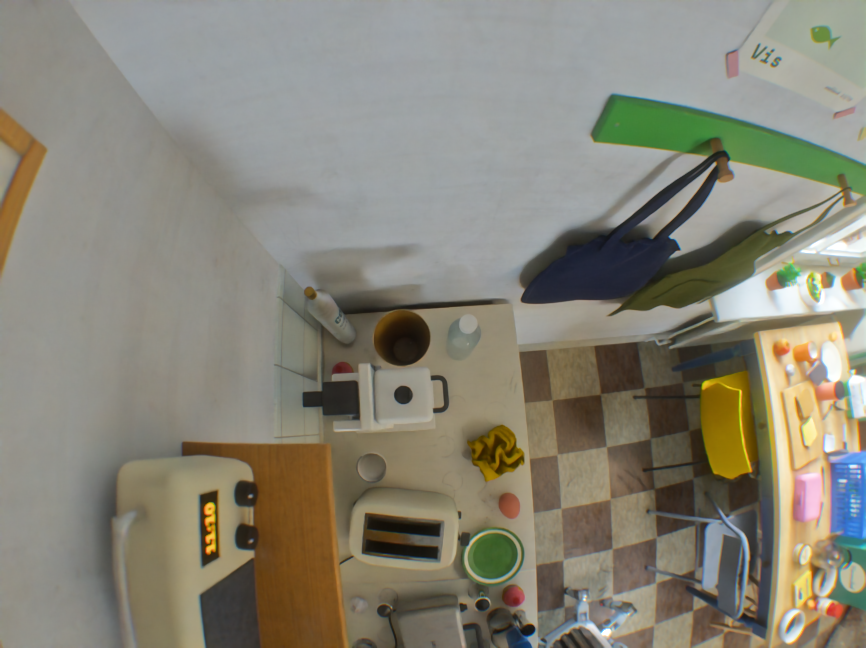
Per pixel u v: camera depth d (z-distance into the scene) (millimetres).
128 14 201
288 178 502
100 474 247
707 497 1661
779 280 1104
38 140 178
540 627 1572
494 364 1047
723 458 1193
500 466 950
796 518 977
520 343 1832
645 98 366
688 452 1807
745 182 512
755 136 377
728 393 1179
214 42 264
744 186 524
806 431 1059
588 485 1780
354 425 714
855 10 145
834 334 1172
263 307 686
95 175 254
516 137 454
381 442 992
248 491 313
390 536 753
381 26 284
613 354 1964
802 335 1208
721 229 696
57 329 218
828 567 838
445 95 380
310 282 896
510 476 966
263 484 377
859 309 1241
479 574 884
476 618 856
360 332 1072
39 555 157
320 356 1029
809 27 196
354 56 316
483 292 1060
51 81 174
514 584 883
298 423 816
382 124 420
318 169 492
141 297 336
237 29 258
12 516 144
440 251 787
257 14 248
